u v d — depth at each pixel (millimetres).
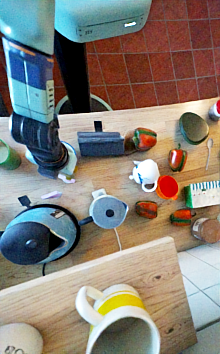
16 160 606
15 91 283
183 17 1721
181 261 725
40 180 664
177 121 795
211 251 760
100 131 706
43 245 496
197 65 1781
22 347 236
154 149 773
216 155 858
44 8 246
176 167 742
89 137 690
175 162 735
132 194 756
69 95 1091
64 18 453
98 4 454
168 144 789
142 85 1648
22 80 277
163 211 799
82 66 903
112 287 294
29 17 241
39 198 665
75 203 698
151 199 781
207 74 1815
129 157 745
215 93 1850
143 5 489
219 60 1840
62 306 285
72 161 443
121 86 1599
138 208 710
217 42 1823
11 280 658
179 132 800
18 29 247
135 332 289
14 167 624
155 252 322
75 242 688
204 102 825
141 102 1652
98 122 680
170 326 338
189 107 807
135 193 760
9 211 645
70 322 290
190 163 823
